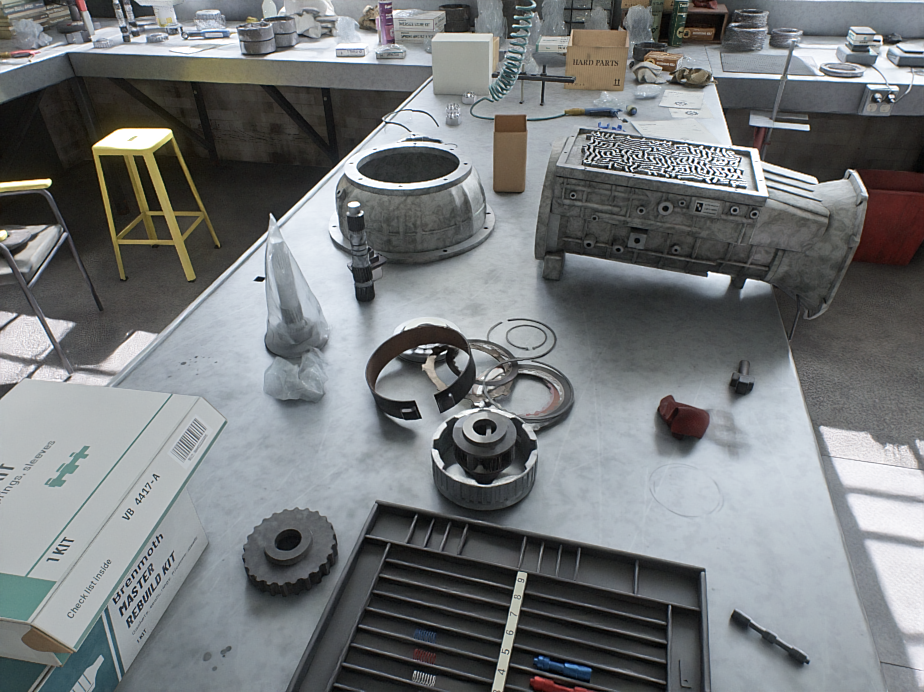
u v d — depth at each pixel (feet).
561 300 4.136
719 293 4.165
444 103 7.716
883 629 5.418
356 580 2.466
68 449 2.273
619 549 2.616
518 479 2.710
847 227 3.603
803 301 3.988
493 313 4.030
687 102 7.519
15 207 12.835
